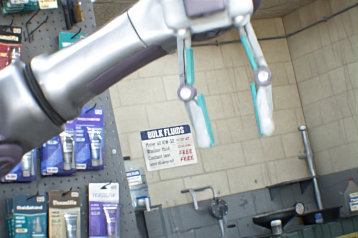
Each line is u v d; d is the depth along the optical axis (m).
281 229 6.746
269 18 7.850
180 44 0.756
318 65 7.587
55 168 2.614
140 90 7.088
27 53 2.687
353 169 7.380
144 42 1.041
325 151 7.654
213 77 7.447
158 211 6.964
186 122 7.239
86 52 1.050
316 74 7.624
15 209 2.486
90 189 2.661
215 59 7.492
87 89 1.061
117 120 6.939
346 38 7.253
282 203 7.550
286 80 7.814
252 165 7.473
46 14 2.742
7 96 1.046
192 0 0.710
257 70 0.743
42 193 2.628
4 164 1.081
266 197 7.482
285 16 7.876
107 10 6.364
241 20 0.736
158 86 7.175
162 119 7.136
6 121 1.048
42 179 2.636
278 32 7.871
